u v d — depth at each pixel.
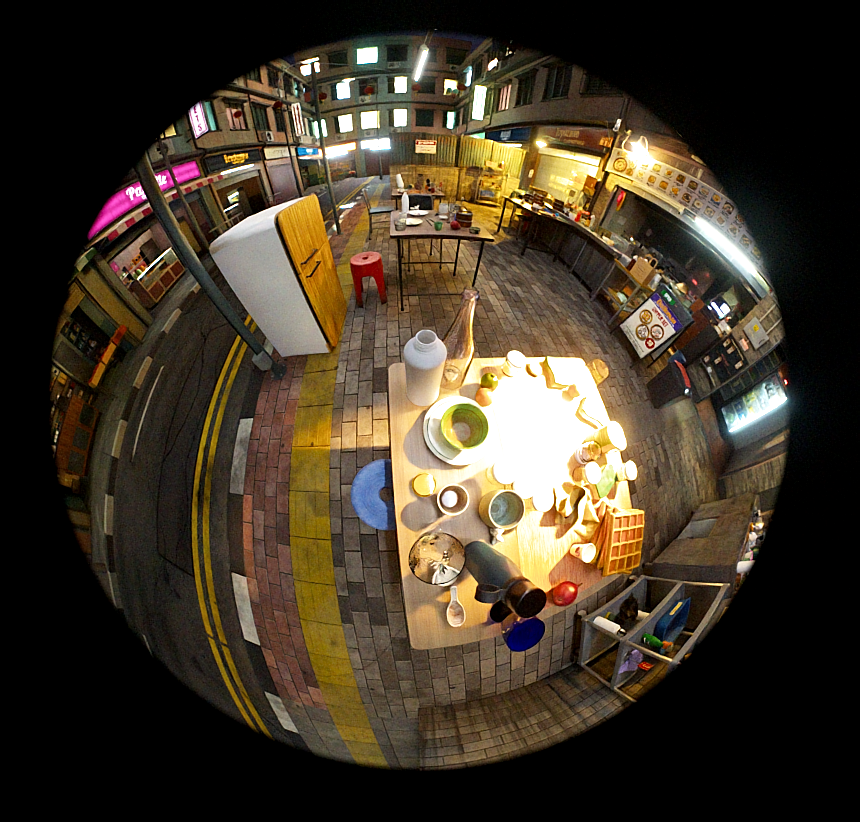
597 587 0.296
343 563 0.911
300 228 0.777
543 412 0.539
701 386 1.331
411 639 0.275
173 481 0.953
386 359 1.536
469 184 3.926
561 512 0.380
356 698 0.386
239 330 0.962
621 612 0.490
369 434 1.274
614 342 1.796
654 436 1.254
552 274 2.375
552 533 0.389
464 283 2.038
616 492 0.422
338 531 0.998
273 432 1.248
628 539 0.280
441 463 0.477
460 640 0.272
